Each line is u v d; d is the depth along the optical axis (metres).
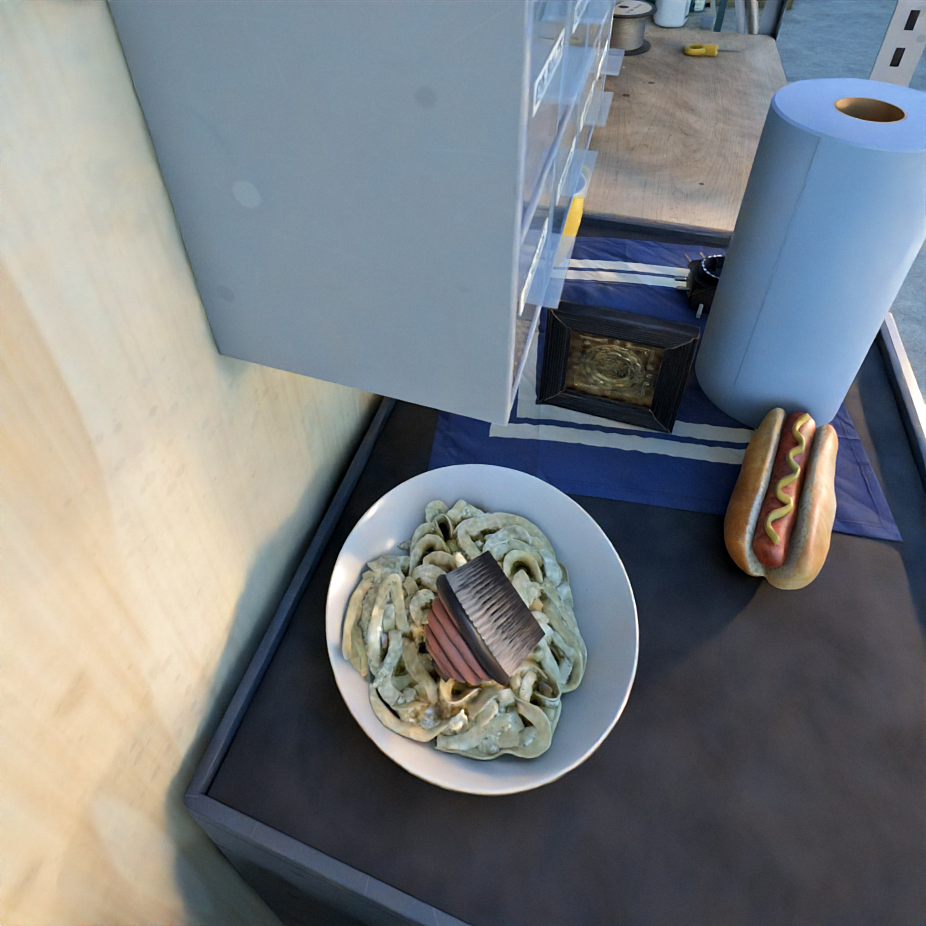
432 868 0.343
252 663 0.420
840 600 0.446
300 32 0.219
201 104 0.252
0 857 0.259
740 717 0.393
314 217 0.265
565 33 0.291
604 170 0.977
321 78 0.227
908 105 0.449
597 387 0.569
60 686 0.276
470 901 0.333
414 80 0.215
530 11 0.192
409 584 0.429
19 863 0.270
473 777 0.339
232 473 0.384
